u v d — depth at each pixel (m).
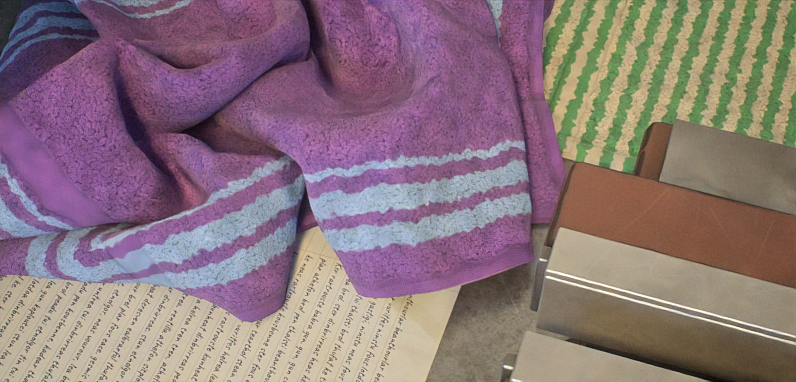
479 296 0.595
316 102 0.625
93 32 0.690
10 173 0.570
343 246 0.584
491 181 0.607
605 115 0.670
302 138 0.581
